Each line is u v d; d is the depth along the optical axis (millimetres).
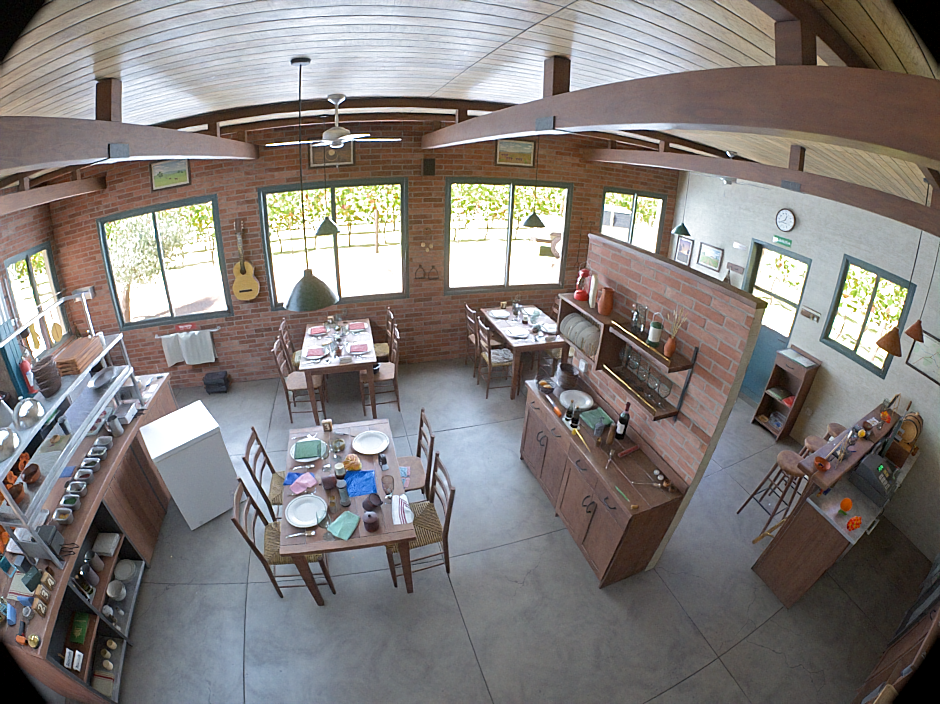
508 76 1919
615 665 1939
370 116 3450
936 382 2045
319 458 2655
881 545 2242
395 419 4360
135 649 1583
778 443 3908
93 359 2037
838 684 1288
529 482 3547
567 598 2448
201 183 3679
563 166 4890
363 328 4642
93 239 3398
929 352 2132
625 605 2353
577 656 2029
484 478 3587
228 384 4682
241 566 2473
